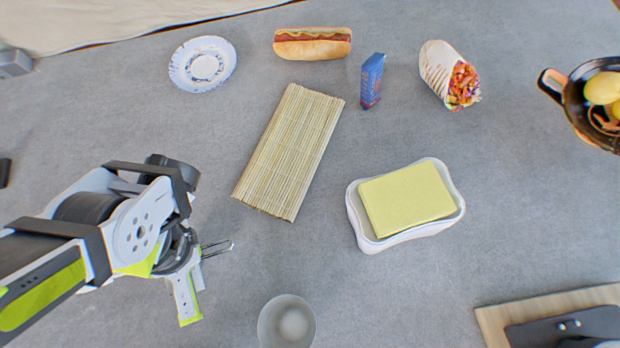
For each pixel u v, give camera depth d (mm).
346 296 488
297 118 599
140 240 283
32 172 621
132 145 622
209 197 568
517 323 441
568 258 478
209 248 535
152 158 347
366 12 684
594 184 512
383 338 464
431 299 476
